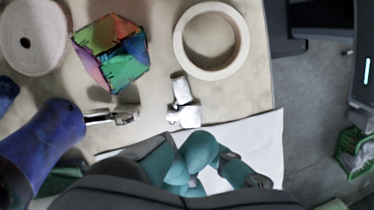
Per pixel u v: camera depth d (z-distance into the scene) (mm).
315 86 1310
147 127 296
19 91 246
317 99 1353
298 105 1352
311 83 1297
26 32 209
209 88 283
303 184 1697
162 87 276
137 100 279
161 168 61
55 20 210
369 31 238
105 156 305
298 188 1709
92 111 245
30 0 196
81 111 276
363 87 276
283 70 1239
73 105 266
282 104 1333
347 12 512
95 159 309
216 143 109
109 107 278
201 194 114
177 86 262
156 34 248
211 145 105
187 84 263
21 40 215
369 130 1244
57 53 225
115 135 296
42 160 177
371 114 1230
